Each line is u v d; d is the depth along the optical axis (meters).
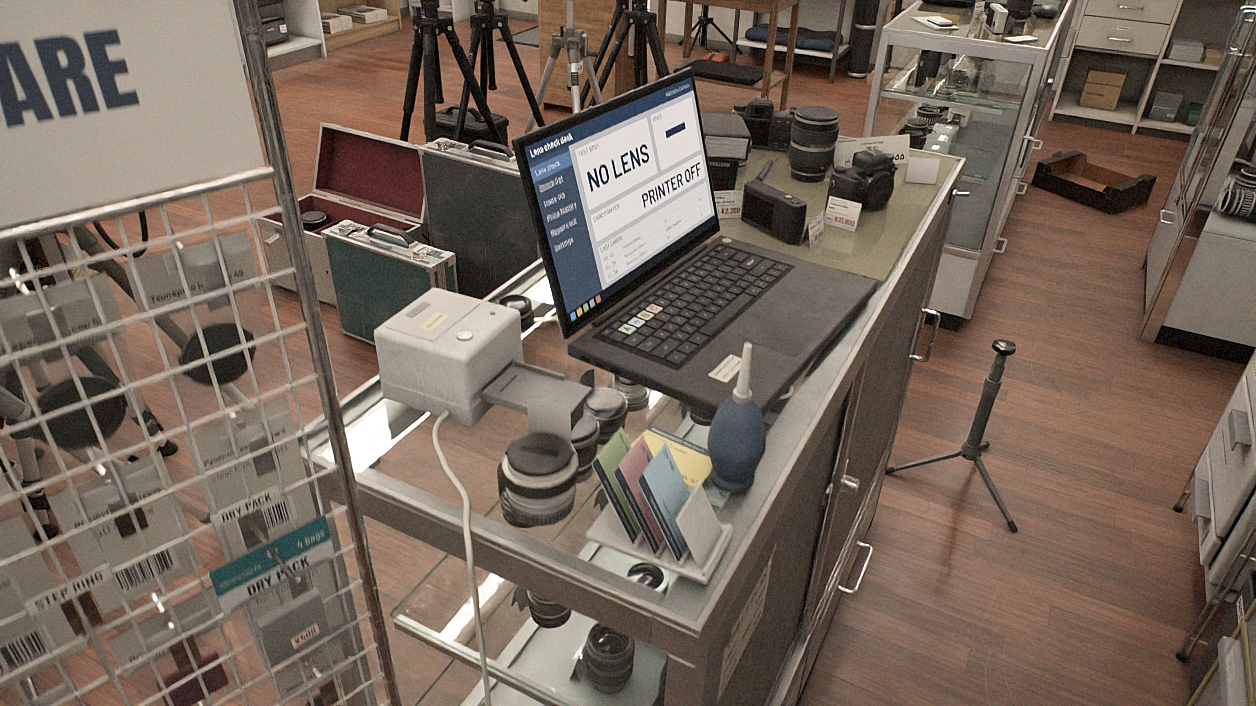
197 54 0.486
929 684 1.674
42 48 0.435
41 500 1.894
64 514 0.591
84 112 0.460
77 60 0.448
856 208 1.248
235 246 0.554
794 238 1.209
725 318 1.001
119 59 0.461
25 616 0.593
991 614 1.823
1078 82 4.953
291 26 5.461
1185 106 4.764
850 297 1.055
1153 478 2.210
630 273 1.031
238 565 0.614
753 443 0.747
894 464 2.230
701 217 1.152
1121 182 3.862
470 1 6.471
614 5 4.154
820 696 1.645
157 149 0.493
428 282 2.358
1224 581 1.615
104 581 0.631
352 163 2.959
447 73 5.220
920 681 1.679
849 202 1.252
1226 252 2.551
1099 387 2.554
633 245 1.031
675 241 1.105
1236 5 4.445
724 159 1.240
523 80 3.114
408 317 0.853
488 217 2.634
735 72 4.215
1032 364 2.650
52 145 0.456
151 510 0.635
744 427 0.738
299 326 0.605
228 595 0.619
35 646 0.606
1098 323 2.873
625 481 0.688
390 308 2.499
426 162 2.662
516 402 0.827
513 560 0.723
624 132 0.998
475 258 2.752
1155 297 2.700
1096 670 1.711
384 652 0.815
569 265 0.938
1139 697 1.662
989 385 1.996
